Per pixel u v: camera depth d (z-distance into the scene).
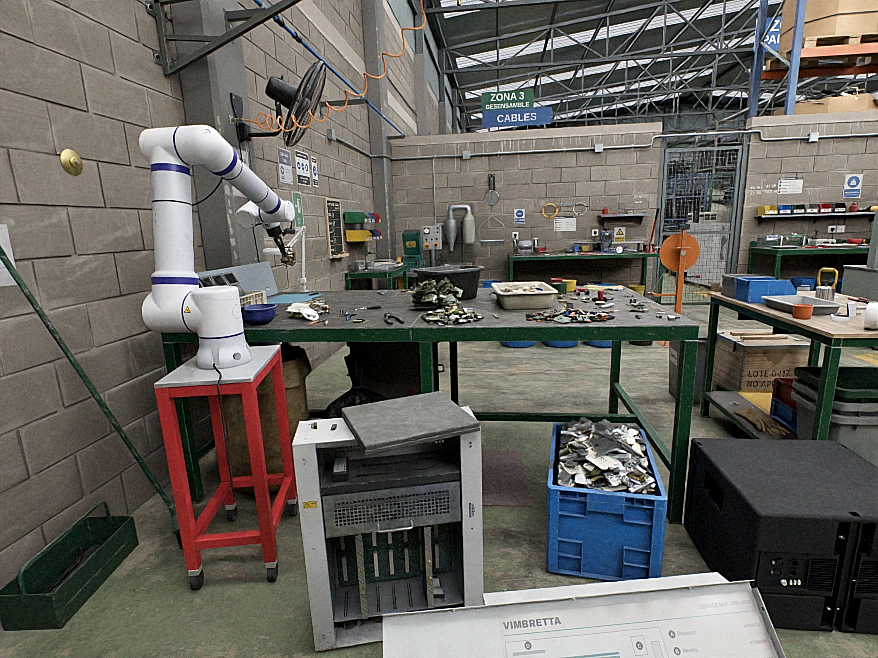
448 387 3.913
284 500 1.990
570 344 5.000
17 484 1.750
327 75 4.945
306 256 4.386
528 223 6.888
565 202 6.762
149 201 2.416
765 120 6.226
